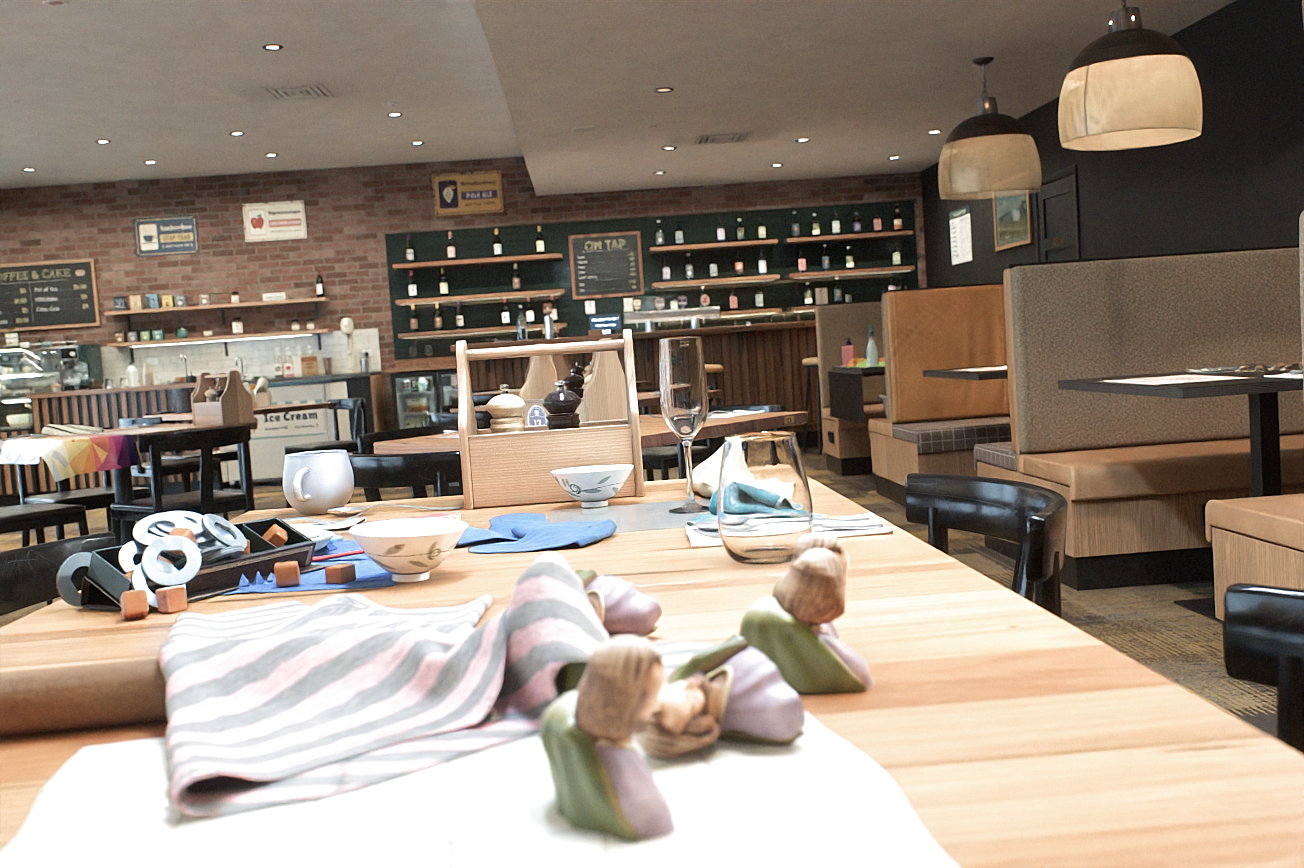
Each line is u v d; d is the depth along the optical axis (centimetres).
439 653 75.4
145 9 688.8
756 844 51.0
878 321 875.4
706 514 144.0
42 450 494.9
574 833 53.5
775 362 1069.2
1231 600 90.5
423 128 1093.6
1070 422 474.8
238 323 1260.7
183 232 1270.1
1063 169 919.8
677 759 62.2
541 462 172.9
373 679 74.7
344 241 1279.8
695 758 62.2
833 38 693.6
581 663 69.8
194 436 493.2
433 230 1283.3
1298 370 357.2
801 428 1073.9
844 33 683.8
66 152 1090.4
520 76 734.0
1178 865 46.5
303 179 1273.4
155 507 488.2
